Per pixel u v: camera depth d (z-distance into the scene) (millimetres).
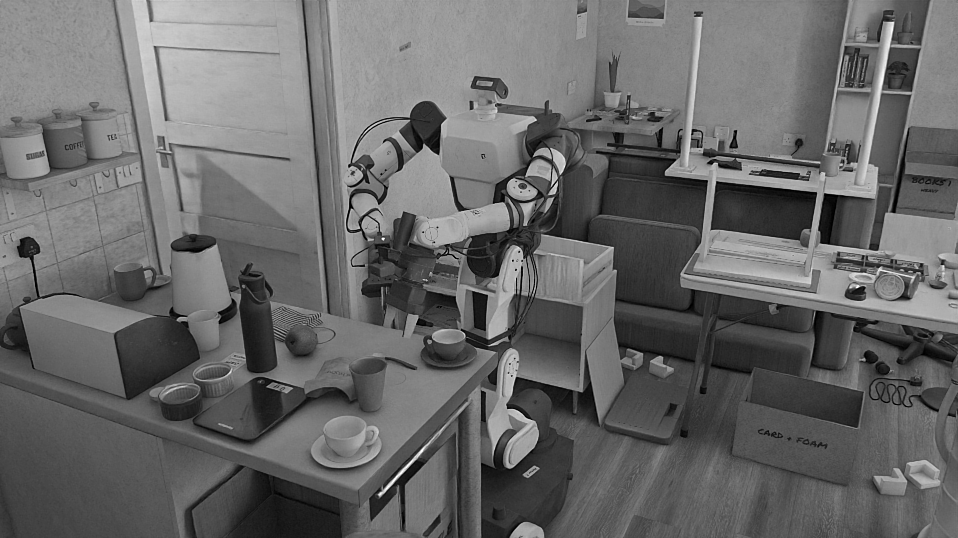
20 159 1913
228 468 1931
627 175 4113
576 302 3139
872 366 3762
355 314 3557
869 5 5085
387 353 1989
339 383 1759
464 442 2036
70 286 2221
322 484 1524
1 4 1927
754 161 3884
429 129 2334
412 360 1954
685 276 2891
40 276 2133
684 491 2903
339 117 3207
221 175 3546
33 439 1968
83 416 1828
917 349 3784
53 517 2060
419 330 3577
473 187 2269
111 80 2239
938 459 3073
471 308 2487
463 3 4010
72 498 1981
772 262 2949
